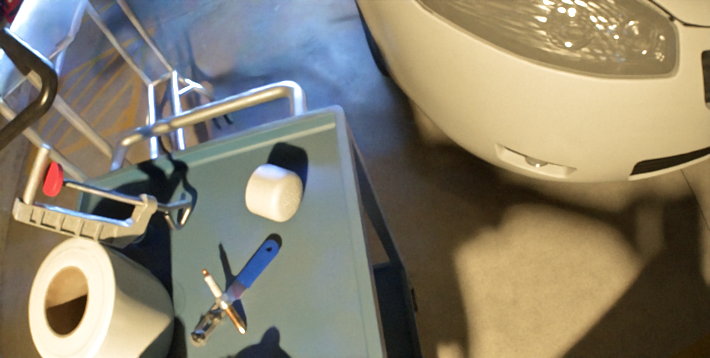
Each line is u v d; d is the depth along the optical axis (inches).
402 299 37.28
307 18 77.56
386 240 31.96
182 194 20.97
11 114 26.30
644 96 25.05
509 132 33.47
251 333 16.26
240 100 22.65
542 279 43.48
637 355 35.61
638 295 38.99
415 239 49.96
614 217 44.46
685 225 40.78
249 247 18.38
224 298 16.28
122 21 100.79
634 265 40.86
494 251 46.68
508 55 27.81
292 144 20.79
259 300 16.95
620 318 38.46
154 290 16.92
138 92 80.19
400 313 36.66
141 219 17.19
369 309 14.82
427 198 52.34
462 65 31.32
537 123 30.70
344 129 19.34
